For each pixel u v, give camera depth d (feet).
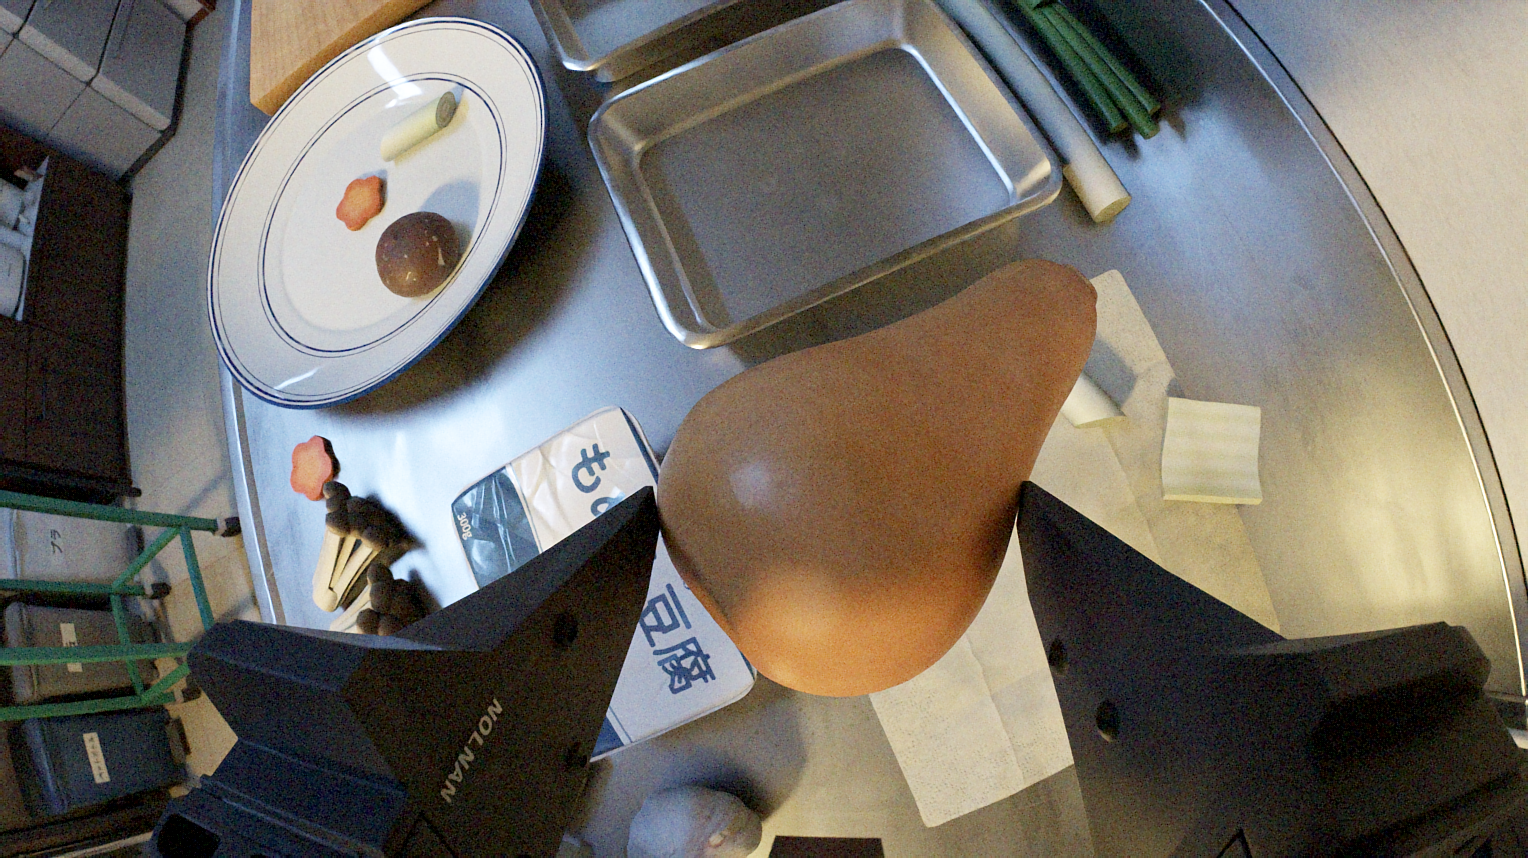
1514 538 0.463
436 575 1.110
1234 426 0.848
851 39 1.101
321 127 1.343
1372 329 0.670
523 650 0.273
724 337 0.960
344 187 1.307
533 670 0.281
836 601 0.313
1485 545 0.502
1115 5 0.925
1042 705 0.863
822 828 0.898
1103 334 0.949
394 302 1.203
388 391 1.205
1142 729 0.222
